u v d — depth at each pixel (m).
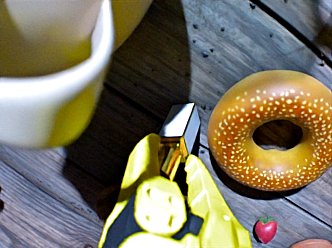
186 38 0.190
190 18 0.181
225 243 0.106
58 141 0.057
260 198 0.262
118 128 0.258
